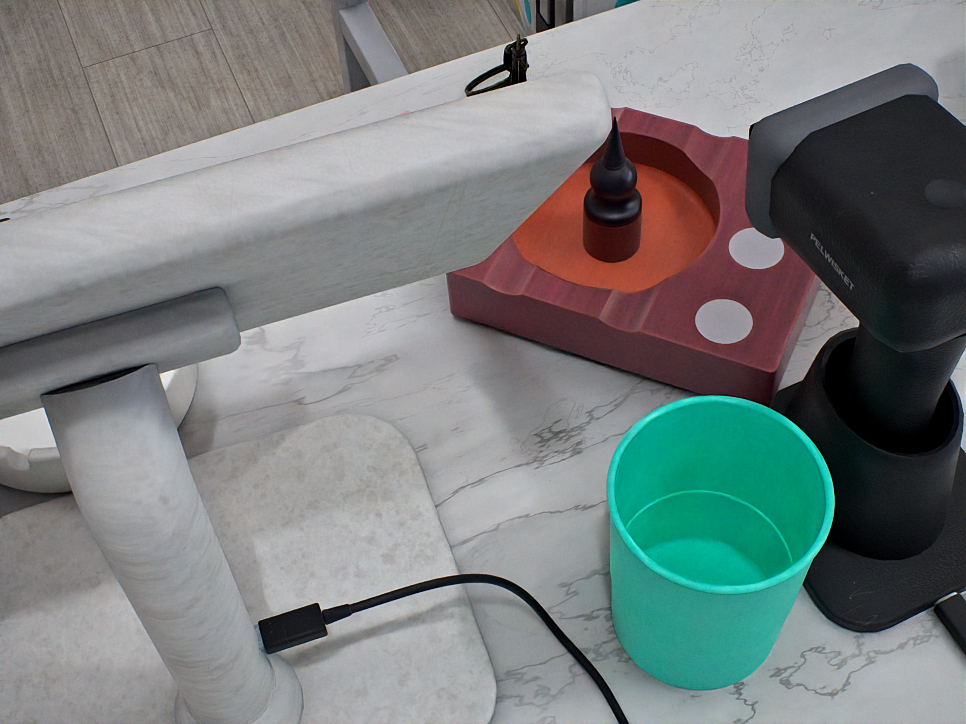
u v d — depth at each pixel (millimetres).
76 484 386
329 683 541
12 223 296
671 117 708
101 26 2075
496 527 584
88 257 296
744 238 618
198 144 709
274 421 617
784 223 484
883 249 440
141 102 1986
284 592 563
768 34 738
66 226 296
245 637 473
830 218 456
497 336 637
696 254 644
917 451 538
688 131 658
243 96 1985
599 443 605
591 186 618
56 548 577
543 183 349
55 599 565
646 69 727
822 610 555
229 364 634
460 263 484
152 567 404
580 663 546
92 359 351
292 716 525
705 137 659
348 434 603
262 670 500
